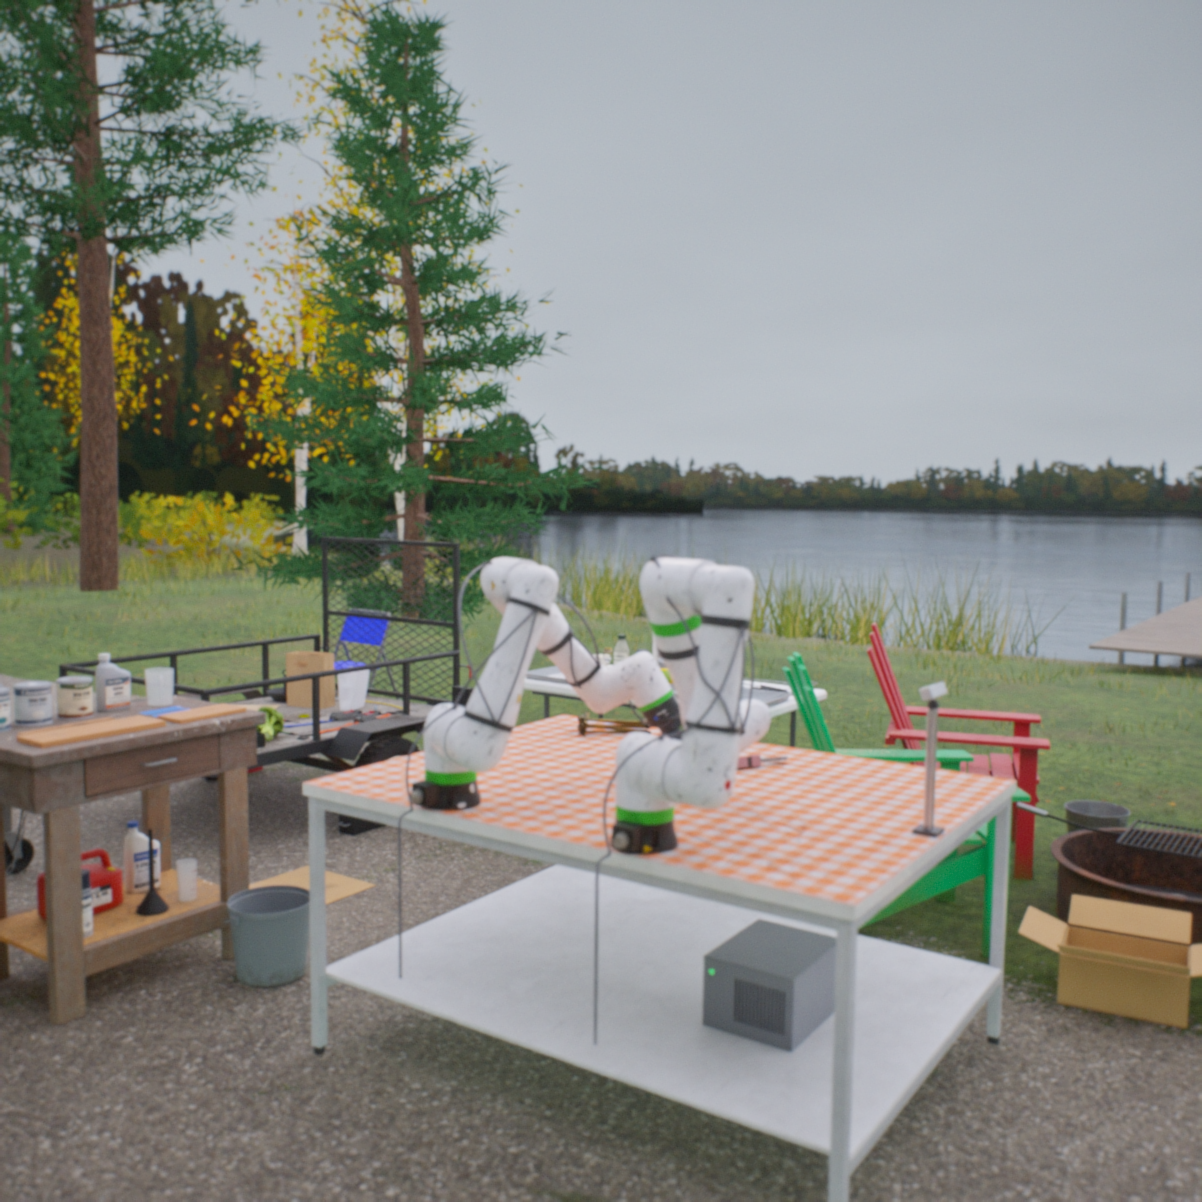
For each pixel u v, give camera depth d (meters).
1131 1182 2.622
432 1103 2.924
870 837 2.672
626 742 2.568
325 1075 3.061
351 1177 2.608
